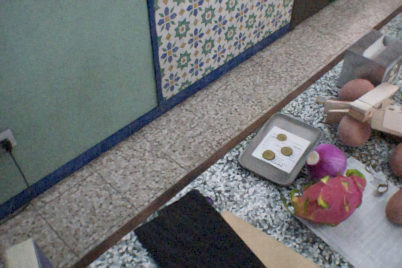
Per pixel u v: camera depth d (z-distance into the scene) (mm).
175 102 2432
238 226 659
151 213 677
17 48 1526
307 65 2778
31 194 1896
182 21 2136
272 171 743
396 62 852
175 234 647
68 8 1602
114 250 629
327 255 631
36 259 424
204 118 2384
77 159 2049
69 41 1680
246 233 650
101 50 1829
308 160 692
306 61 2811
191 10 2146
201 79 2518
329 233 657
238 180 730
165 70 2230
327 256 629
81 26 1688
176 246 632
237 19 2501
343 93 853
